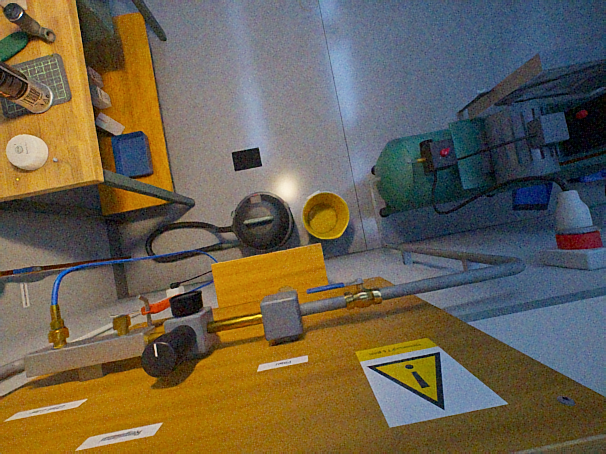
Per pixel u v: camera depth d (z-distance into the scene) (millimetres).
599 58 672
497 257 470
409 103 1693
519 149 810
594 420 168
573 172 1083
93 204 1494
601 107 826
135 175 1420
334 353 325
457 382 228
